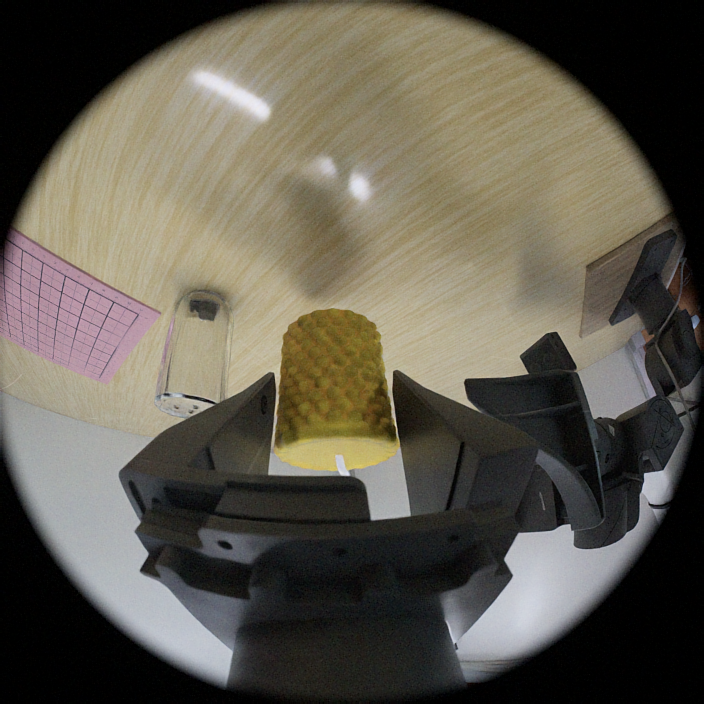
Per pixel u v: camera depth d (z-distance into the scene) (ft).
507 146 0.339
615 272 0.617
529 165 0.367
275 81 0.237
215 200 0.396
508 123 0.296
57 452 1.105
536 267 0.643
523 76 0.204
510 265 0.634
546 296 0.778
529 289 0.736
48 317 0.483
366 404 0.372
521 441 0.192
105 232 0.368
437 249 0.574
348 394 0.378
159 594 1.153
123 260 0.444
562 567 1.286
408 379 0.373
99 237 0.371
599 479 0.303
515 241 0.556
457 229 0.524
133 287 0.519
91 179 0.262
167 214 0.390
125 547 1.194
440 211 0.480
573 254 0.591
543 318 0.913
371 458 0.437
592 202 0.417
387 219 0.492
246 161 0.346
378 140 0.344
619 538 0.332
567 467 0.332
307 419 0.354
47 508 0.827
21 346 0.531
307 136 0.327
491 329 0.939
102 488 1.297
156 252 0.456
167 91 0.197
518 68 0.192
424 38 0.180
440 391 1.512
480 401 0.418
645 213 0.392
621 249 0.531
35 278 0.356
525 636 1.104
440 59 0.211
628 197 0.367
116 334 0.641
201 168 0.335
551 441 0.394
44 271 0.357
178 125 0.255
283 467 2.696
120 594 0.910
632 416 0.466
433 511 0.250
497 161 0.371
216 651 1.090
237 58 0.189
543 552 1.486
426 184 0.424
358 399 0.381
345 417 0.358
